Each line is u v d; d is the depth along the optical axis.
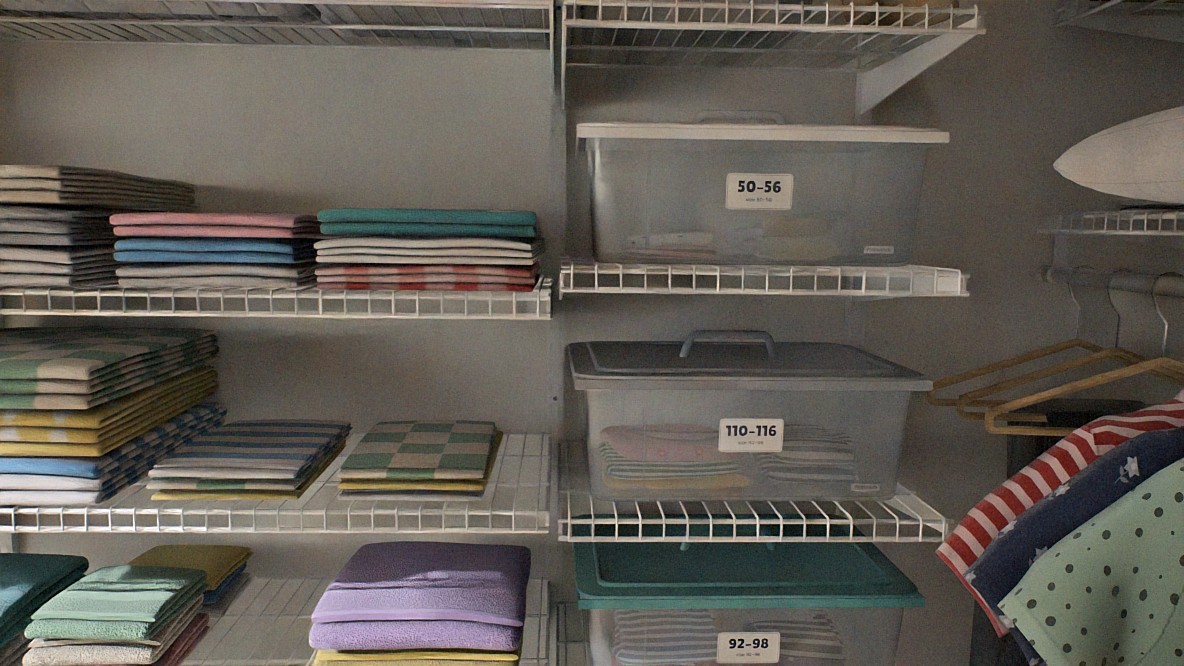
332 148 1.329
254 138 1.323
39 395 0.960
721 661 1.075
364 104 1.323
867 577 1.107
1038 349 1.270
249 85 1.314
